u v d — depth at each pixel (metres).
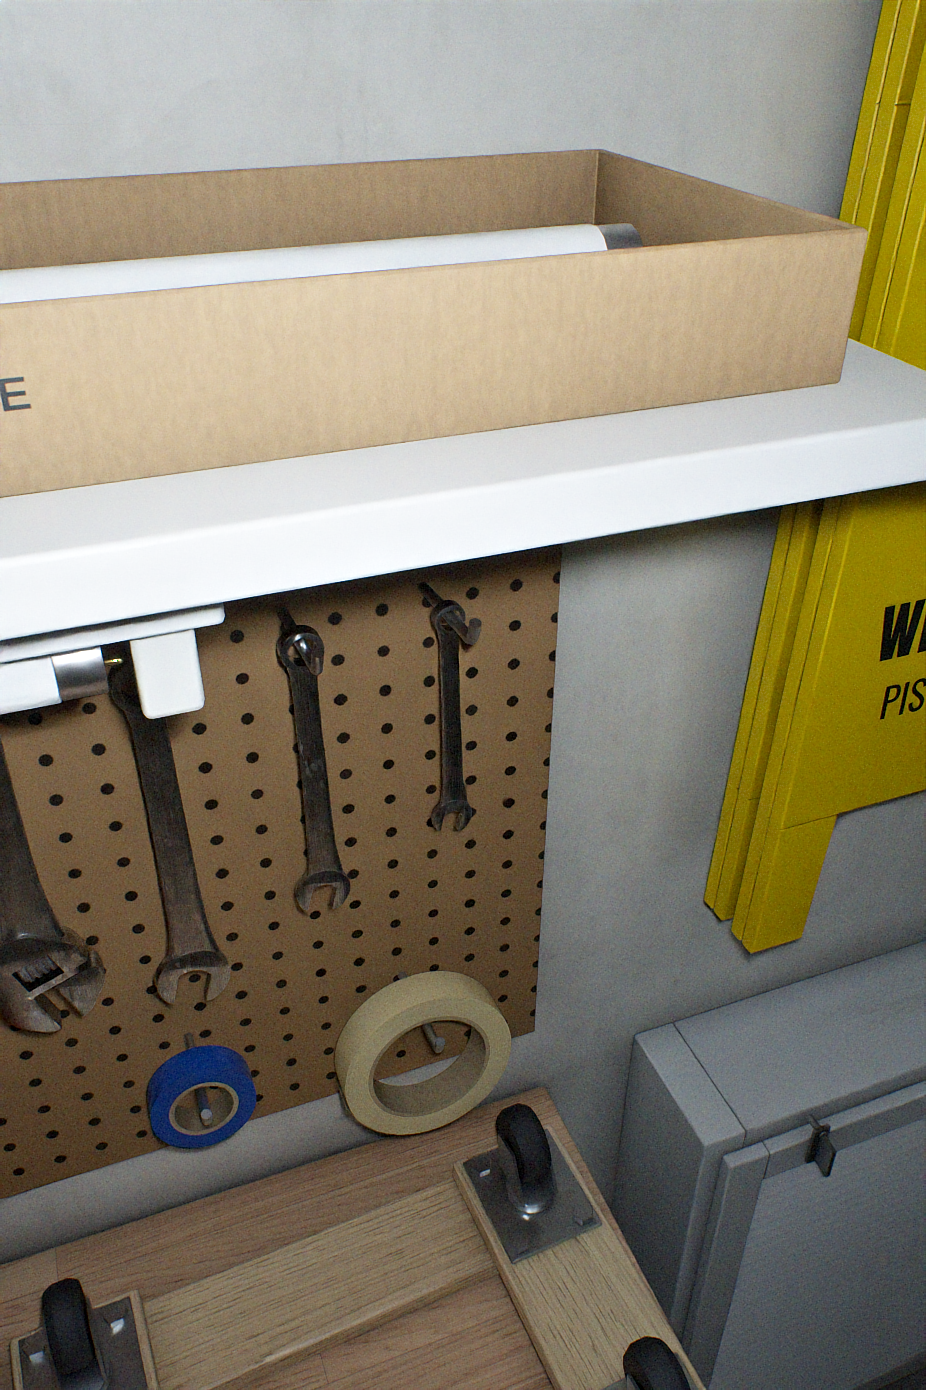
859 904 0.924
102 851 0.596
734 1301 0.959
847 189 0.550
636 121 0.516
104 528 0.257
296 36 0.448
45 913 0.547
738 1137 0.829
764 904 0.708
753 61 0.521
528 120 0.498
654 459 0.292
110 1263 0.765
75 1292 0.651
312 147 0.472
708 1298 0.925
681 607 0.682
